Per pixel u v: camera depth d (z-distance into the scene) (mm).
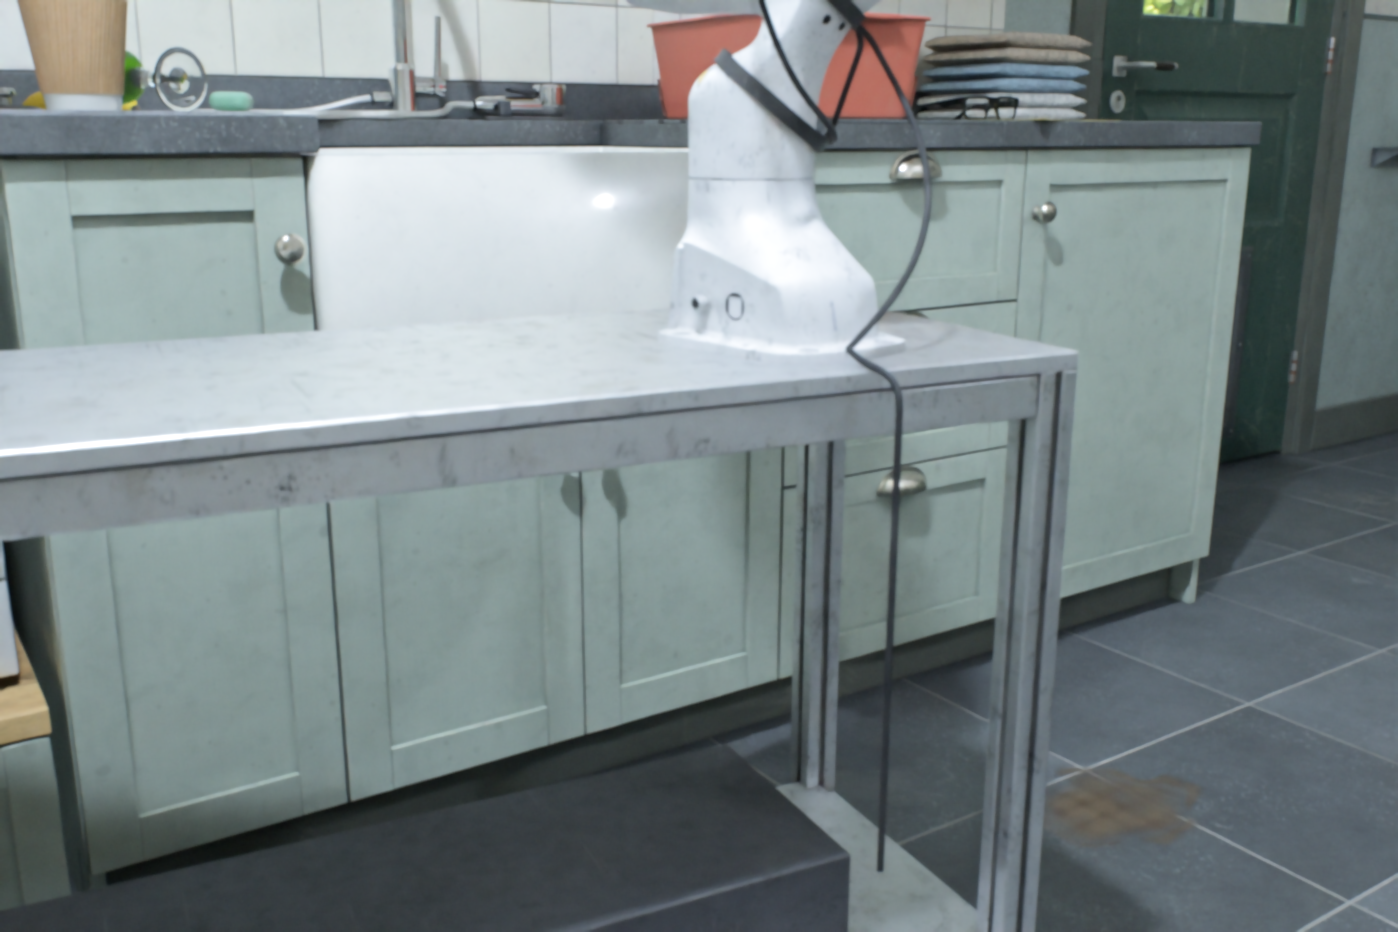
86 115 1250
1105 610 2467
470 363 1026
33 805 1351
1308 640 2354
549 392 913
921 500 2036
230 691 1472
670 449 938
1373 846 1676
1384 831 1712
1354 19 3431
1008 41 2393
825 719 1511
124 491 779
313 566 1489
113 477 774
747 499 1837
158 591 1404
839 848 1207
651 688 1802
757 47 1062
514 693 1687
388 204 1426
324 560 1495
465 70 2104
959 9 2668
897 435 975
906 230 1902
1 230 1293
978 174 1950
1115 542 2339
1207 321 2356
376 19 2007
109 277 1312
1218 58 3175
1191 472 2425
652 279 1639
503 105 2049
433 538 1576
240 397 895
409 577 1568
